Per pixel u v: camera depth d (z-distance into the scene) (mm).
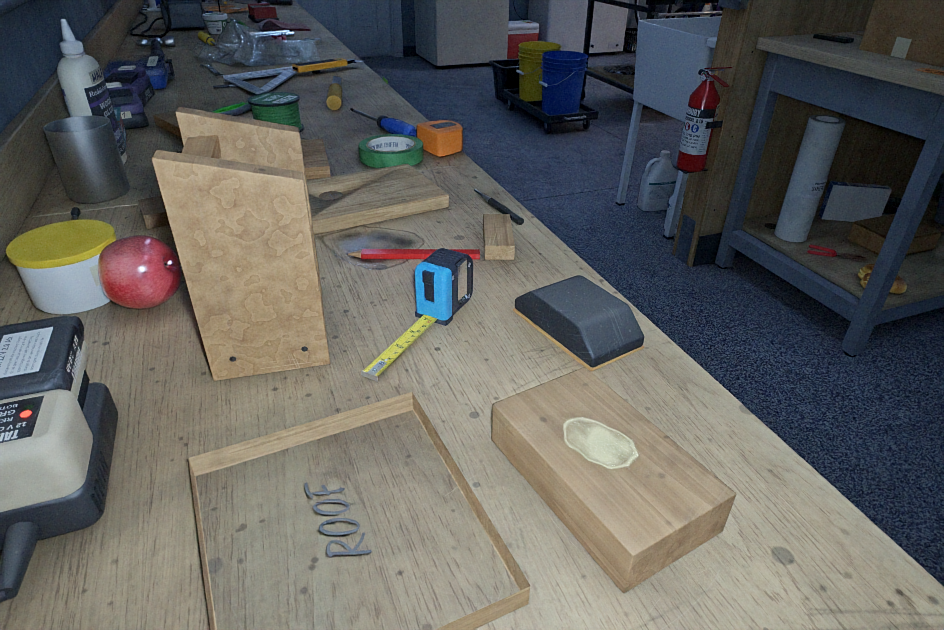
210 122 535
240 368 534
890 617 360
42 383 405
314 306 520
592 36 6298
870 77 1820
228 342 517
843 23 2232
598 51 6407
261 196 459
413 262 719
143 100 1264
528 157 3739
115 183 859
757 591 373
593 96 5020
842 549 399
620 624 355
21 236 624
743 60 2159
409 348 578
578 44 6288
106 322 608
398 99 1346
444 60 5744
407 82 5354
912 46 1795
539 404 457
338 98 1258
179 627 350
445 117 4449
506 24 5778
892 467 1658
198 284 483
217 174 442
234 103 1303
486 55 5862
